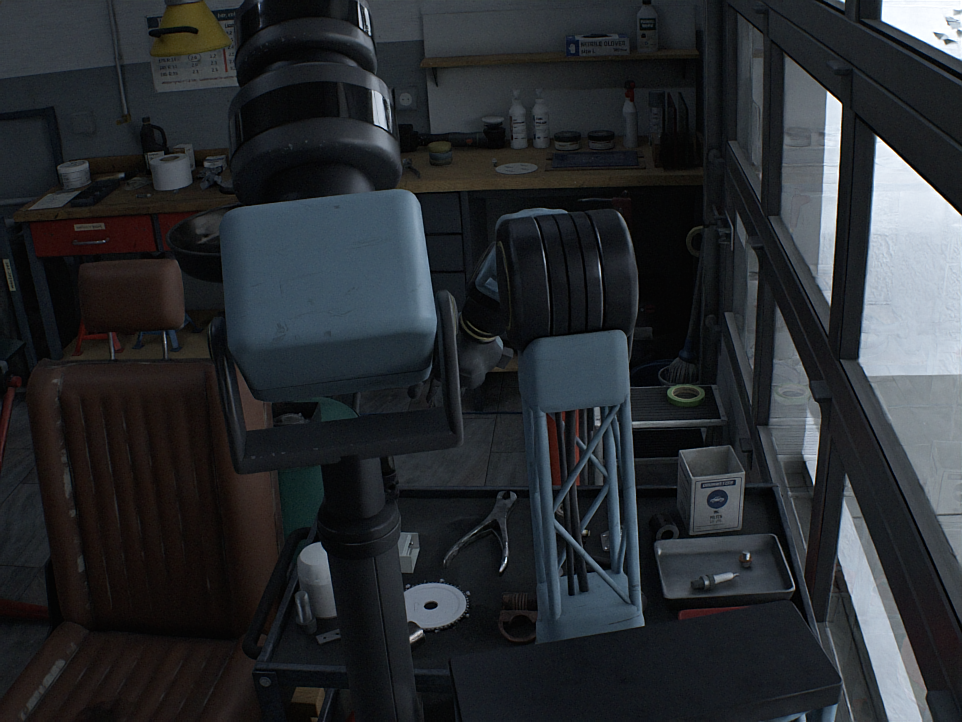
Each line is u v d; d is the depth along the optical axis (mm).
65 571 2099
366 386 730
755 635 818
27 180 4341
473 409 3964
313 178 677
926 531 1167
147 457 2052
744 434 2673
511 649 827
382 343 642
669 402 2900
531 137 4026
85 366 2056
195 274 2213
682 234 4097
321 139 664
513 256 863
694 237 3573
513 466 3568
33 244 3888
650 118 3768
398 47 3956
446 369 679
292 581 1610
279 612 1540
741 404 2740
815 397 1643
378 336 630
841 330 1580
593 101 3941
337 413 2543
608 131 3831
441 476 3539
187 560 2093
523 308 863
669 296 3885
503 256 888
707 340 3287
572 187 3512
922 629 1135
